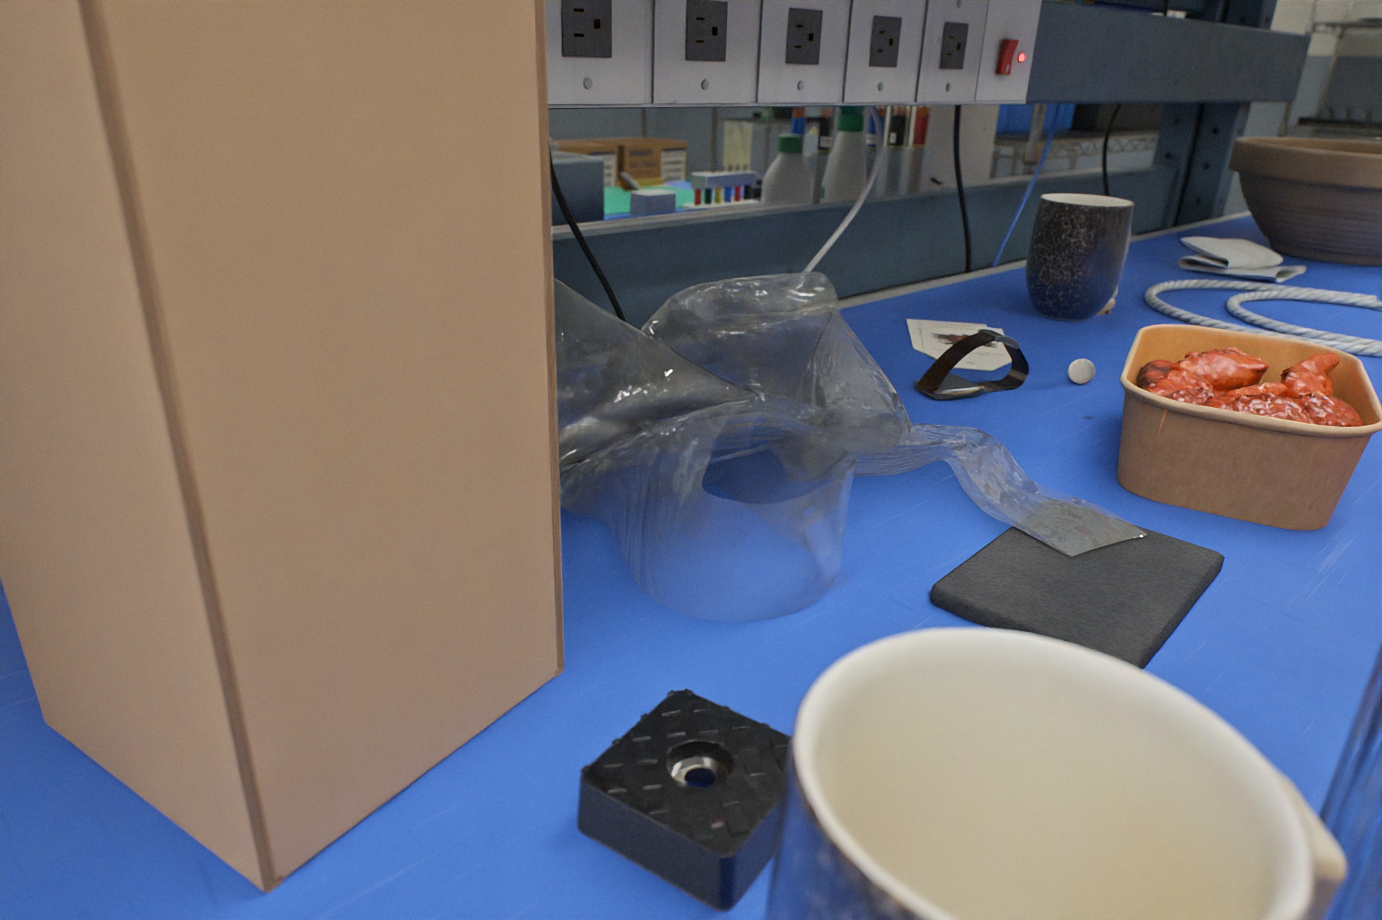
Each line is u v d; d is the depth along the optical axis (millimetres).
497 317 254
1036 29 825
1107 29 995
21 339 209
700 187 1846
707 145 7010
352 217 208
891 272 1009
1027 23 812
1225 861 150
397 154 214
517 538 285
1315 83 4163
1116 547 406
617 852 250
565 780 276
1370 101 4035
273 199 191
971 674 177
